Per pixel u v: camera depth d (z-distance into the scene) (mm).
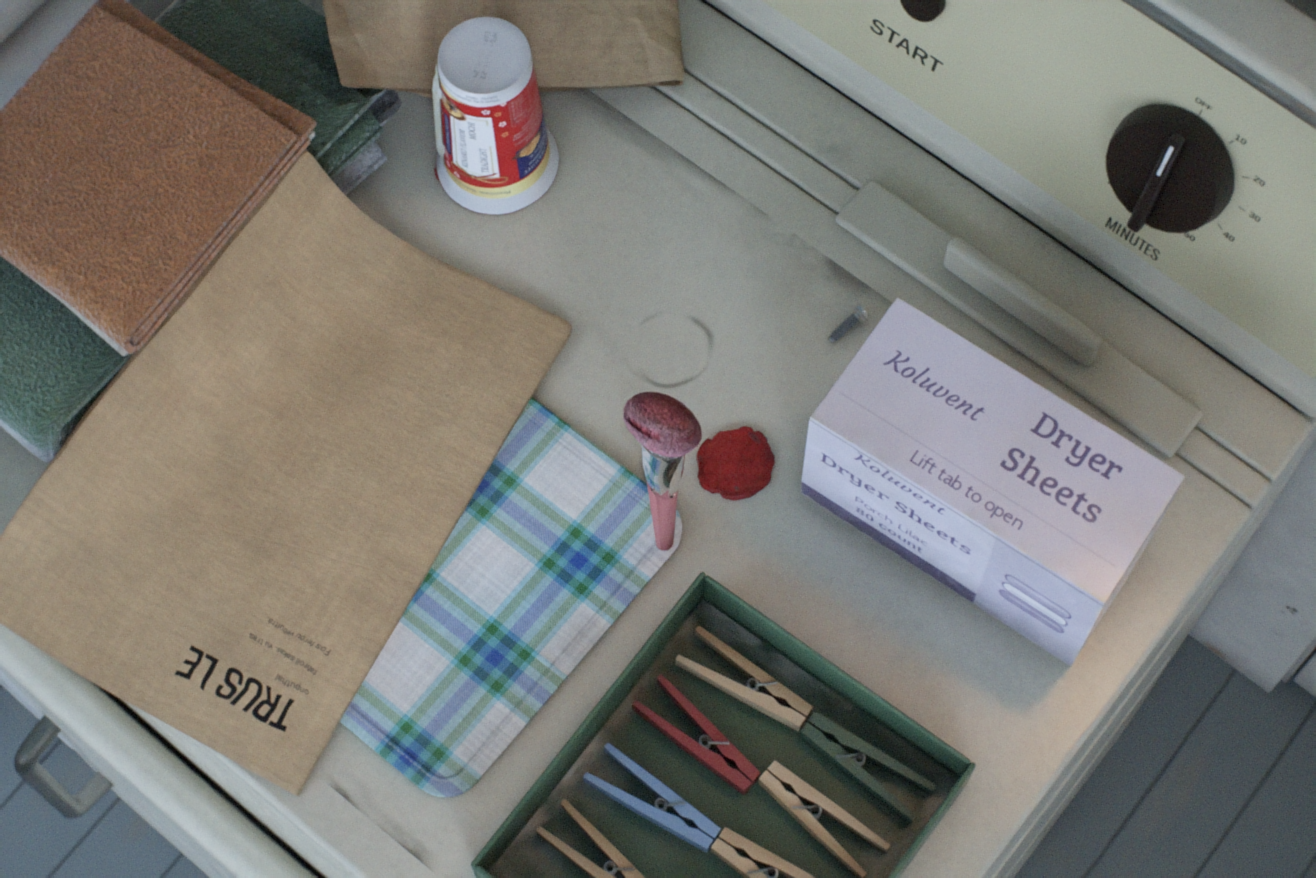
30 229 1139
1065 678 1151
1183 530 1182
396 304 1233
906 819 1115
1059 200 1237
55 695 1321
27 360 1150
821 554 1179
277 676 1146
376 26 1216
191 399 1187
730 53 1302
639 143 1278
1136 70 1150
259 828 1298
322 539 1175
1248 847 2032
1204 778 2059
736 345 1227
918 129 1266
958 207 1260
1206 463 1198
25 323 1159
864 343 1117
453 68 1170
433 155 1276
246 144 1158
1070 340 1199
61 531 1156
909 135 1277
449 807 1126
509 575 1171
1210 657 2106
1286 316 1181
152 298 1123
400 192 1266
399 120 1285
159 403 1175
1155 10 1114
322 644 1152
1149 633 1160
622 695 1138
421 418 1202
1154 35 1129
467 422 1201
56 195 1147
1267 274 1173
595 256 1249
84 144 1160
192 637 1156
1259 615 1976
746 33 1308
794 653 1139
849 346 1226
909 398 1105
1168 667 2102
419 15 1225
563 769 1121
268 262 1198
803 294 1239
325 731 1134
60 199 1146
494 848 1092
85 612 1157
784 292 1240
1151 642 1158
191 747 1220
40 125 1165
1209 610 2041
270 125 1163
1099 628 1161
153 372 1166
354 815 1124
